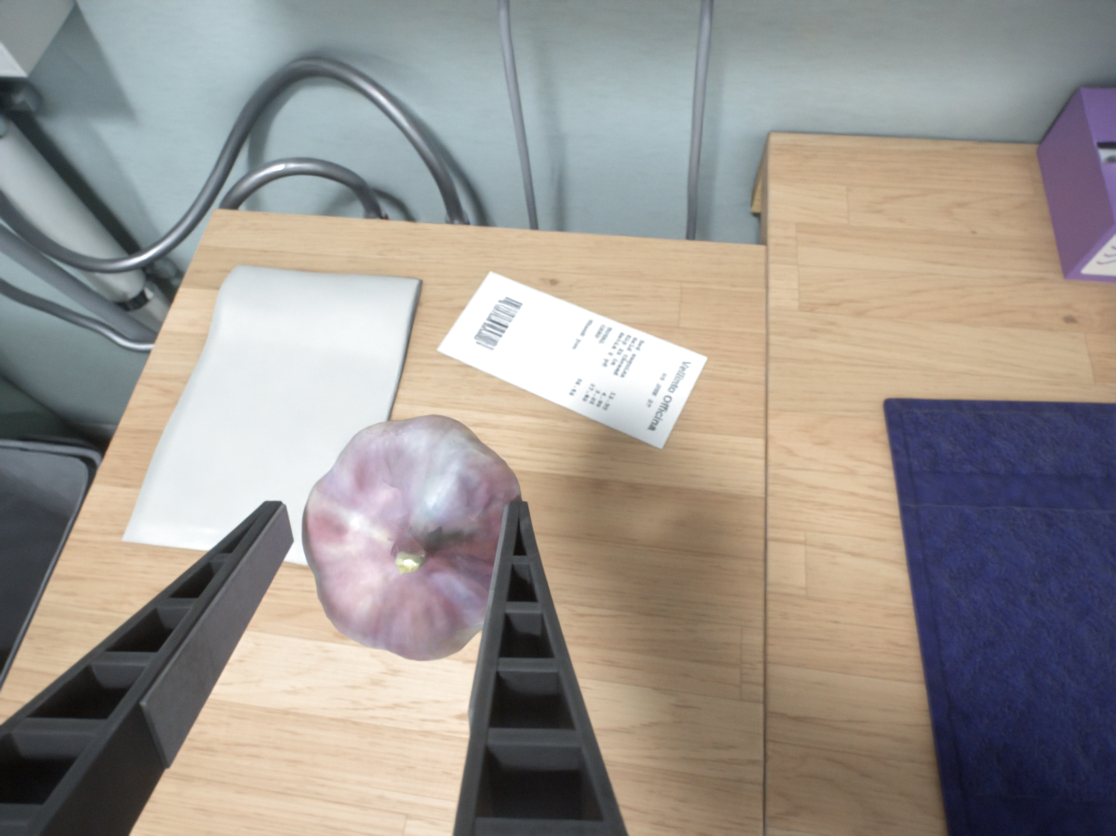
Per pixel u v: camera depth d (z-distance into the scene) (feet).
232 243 1.983
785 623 1.438
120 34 2.073
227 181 2.564
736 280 1.816
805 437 1.614
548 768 0.340
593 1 1.786
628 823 1.302
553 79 2.000
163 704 0.382
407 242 1.943
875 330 1.725
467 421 1.689
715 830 1.288
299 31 1.980
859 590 1.457
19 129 2.480
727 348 1.730
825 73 1.868
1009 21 1.685
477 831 0.296
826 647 1.413
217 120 2.313
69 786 0.320
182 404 1.740
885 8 1.699
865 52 1.802
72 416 4.878
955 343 1.695
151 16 2.005
